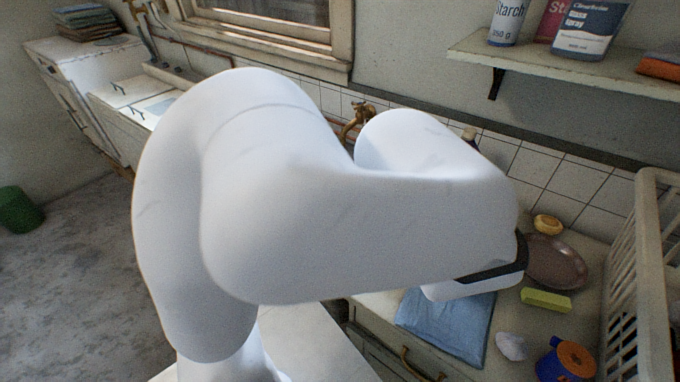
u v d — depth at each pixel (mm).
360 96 1083
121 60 1766
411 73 922
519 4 562
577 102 707
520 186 900
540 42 629
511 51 593
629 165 704
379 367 848
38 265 1839
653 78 481
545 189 859
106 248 1931
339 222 116
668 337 388
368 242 128
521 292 711
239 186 111
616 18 488
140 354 1444
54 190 2270
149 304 1637
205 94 191
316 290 136
